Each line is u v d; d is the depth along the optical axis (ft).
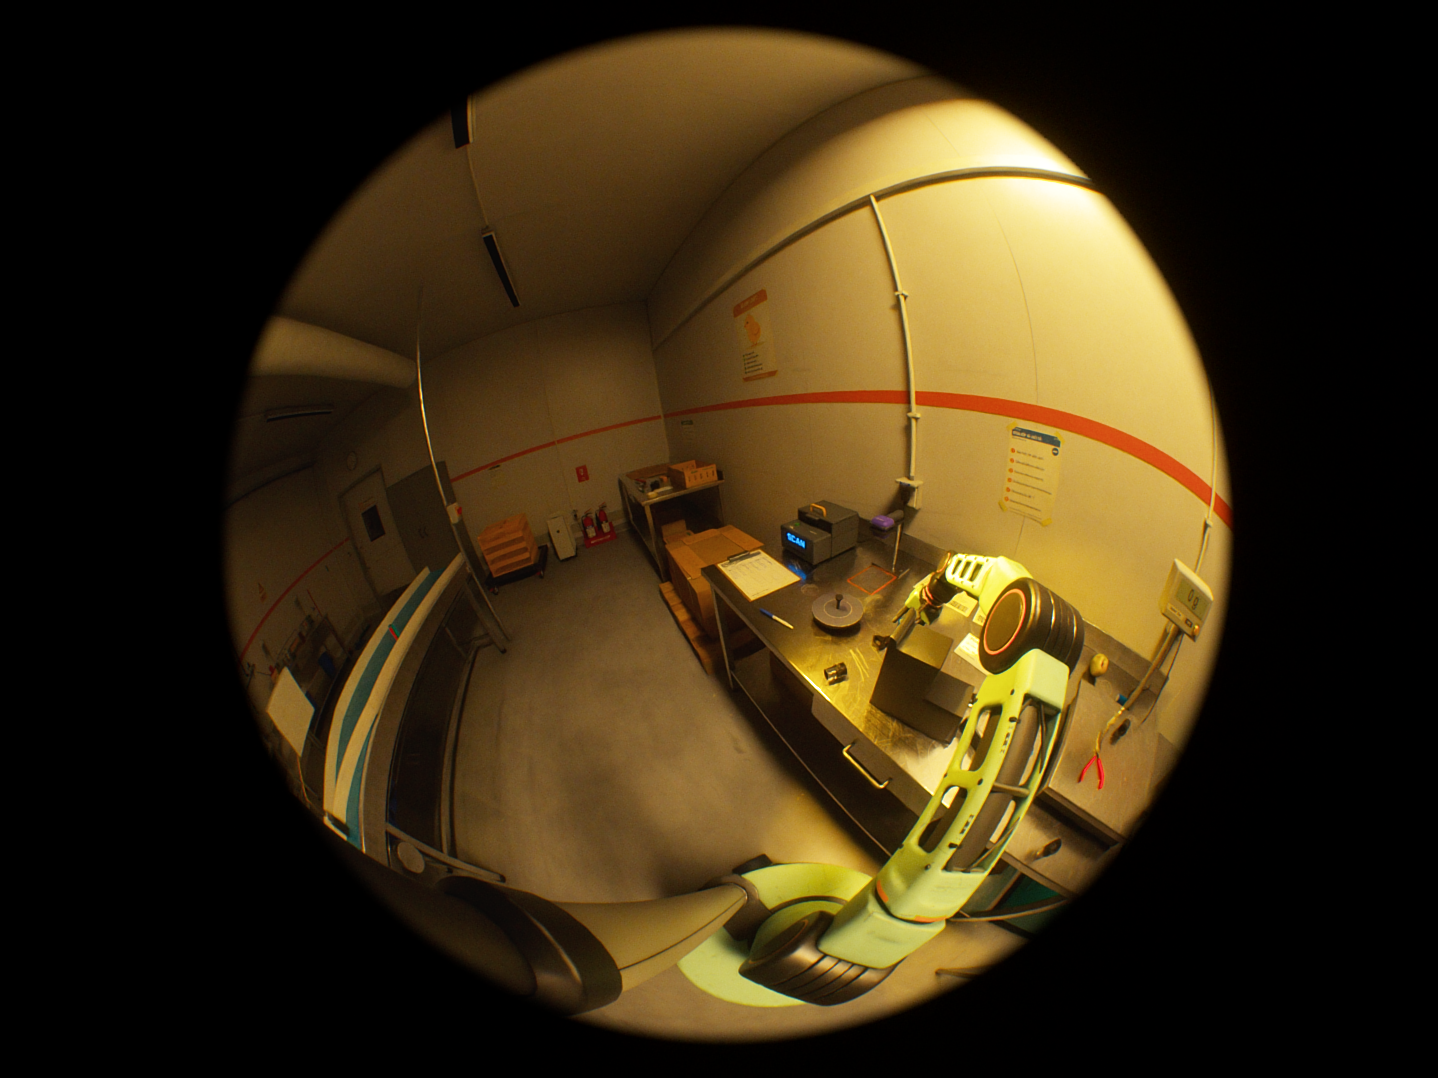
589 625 7.398
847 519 3.691
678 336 8.588
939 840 0.305
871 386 3.478
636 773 3.610
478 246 2.584
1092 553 1.239
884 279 2.435
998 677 0.544
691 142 1.685
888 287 2.461
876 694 1.723
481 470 9.564
